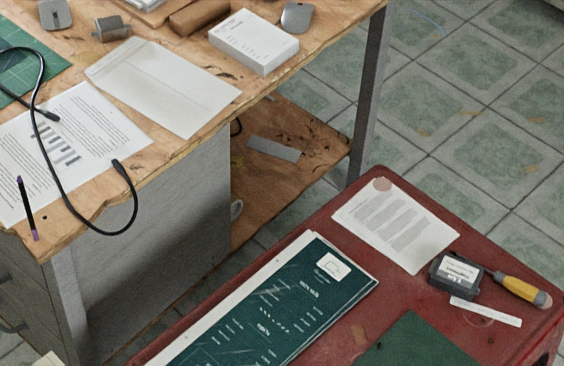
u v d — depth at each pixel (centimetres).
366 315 160.8
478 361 155.4
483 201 246.2
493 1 307.9
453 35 294.5
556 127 267.1
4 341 210.7
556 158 258.5
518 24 299.9
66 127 154.3
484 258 170.6
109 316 179.8
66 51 167.8
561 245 237.0
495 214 243.3
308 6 176.4
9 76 162.1
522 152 259.5
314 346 156.1
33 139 152.1
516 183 251.2
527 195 248.5
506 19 301.4
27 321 181.5
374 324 159.6
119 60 166.5
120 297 179.2
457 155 257.7
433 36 293.7
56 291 153.2
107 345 185.7
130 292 181.3
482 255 171.0
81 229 140.2
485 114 269.7
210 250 200.3
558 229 240.6
